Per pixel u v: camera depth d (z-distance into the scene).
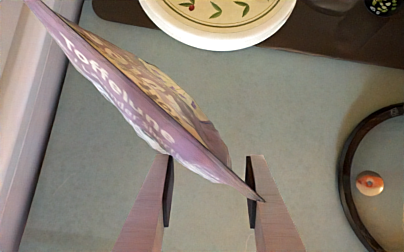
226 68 0.491
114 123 0.459
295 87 0.492
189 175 0.450
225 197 0.446
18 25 0.410
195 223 0.435
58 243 0.418
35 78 0.397
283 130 0.475
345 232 0.447
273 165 0.461
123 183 0.441
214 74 0.487
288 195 0.453
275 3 0.489
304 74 0.498
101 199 0.434
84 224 0.425
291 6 0.492
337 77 0.500
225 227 0.437
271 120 0.477
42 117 0.434
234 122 0.472
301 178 0.460
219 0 0.484
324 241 0.442
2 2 0.417
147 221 0.156
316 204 0.453
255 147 0.466
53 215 0.425
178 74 0.483
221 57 0.494
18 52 0.395
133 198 0.437
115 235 0.425
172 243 0.428
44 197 0.430
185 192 0.444
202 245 0.430
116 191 0.438
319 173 0.464
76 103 0.462
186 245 0.428
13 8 0.417
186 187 0.445
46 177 0.436
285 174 0.460
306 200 0.453
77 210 0.429
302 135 0.475
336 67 0.504
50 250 0.415
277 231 0.151
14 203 0.397
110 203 0.434
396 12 0.515
